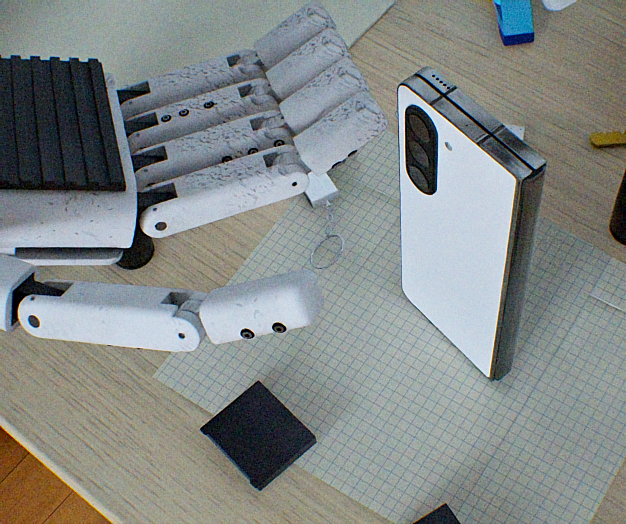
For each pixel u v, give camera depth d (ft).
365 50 1.976
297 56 1.183
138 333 0.886
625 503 1.451
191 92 1.224
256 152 1.141
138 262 1.728
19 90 1.122
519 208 1.199
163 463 1.551
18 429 1.601
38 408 1.618
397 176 1.805
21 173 1.016
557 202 1.747
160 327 0.876
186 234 1.777
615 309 1.625
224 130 1.149
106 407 1.610
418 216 1.441
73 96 1.146
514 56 1.937
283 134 1.137
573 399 1.546
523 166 1.161
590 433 1.513
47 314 0.908
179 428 1.580
